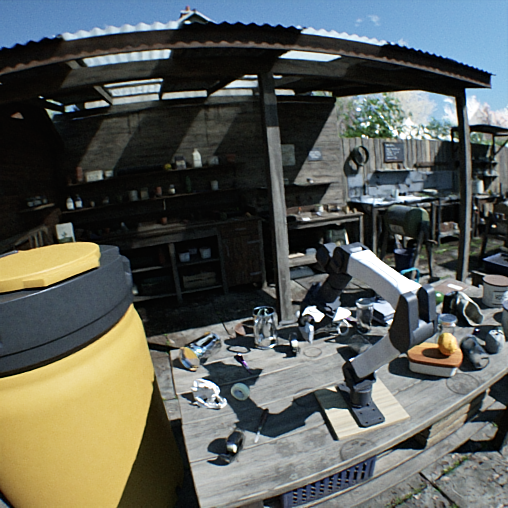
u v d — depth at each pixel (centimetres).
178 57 164.7
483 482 103.0
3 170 205.4
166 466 118.4
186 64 167.0
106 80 155.0
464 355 96.5
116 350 100.0
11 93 137.8
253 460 68.4
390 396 83.3
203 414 86.8
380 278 66.3
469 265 396.5
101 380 90.6
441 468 120.1
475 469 112.2
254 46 152.2
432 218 488.8
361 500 95.1
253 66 179.0
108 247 138.6
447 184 564.2
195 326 313.9
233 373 107.1
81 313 85.5
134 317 121.9
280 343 124.7
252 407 89.0
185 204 412.8
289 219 396.0
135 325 118.4
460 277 277.5
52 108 285.3
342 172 485.1
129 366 104.1
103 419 89.8
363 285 378.3
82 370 86.2
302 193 461.1
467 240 268.1
